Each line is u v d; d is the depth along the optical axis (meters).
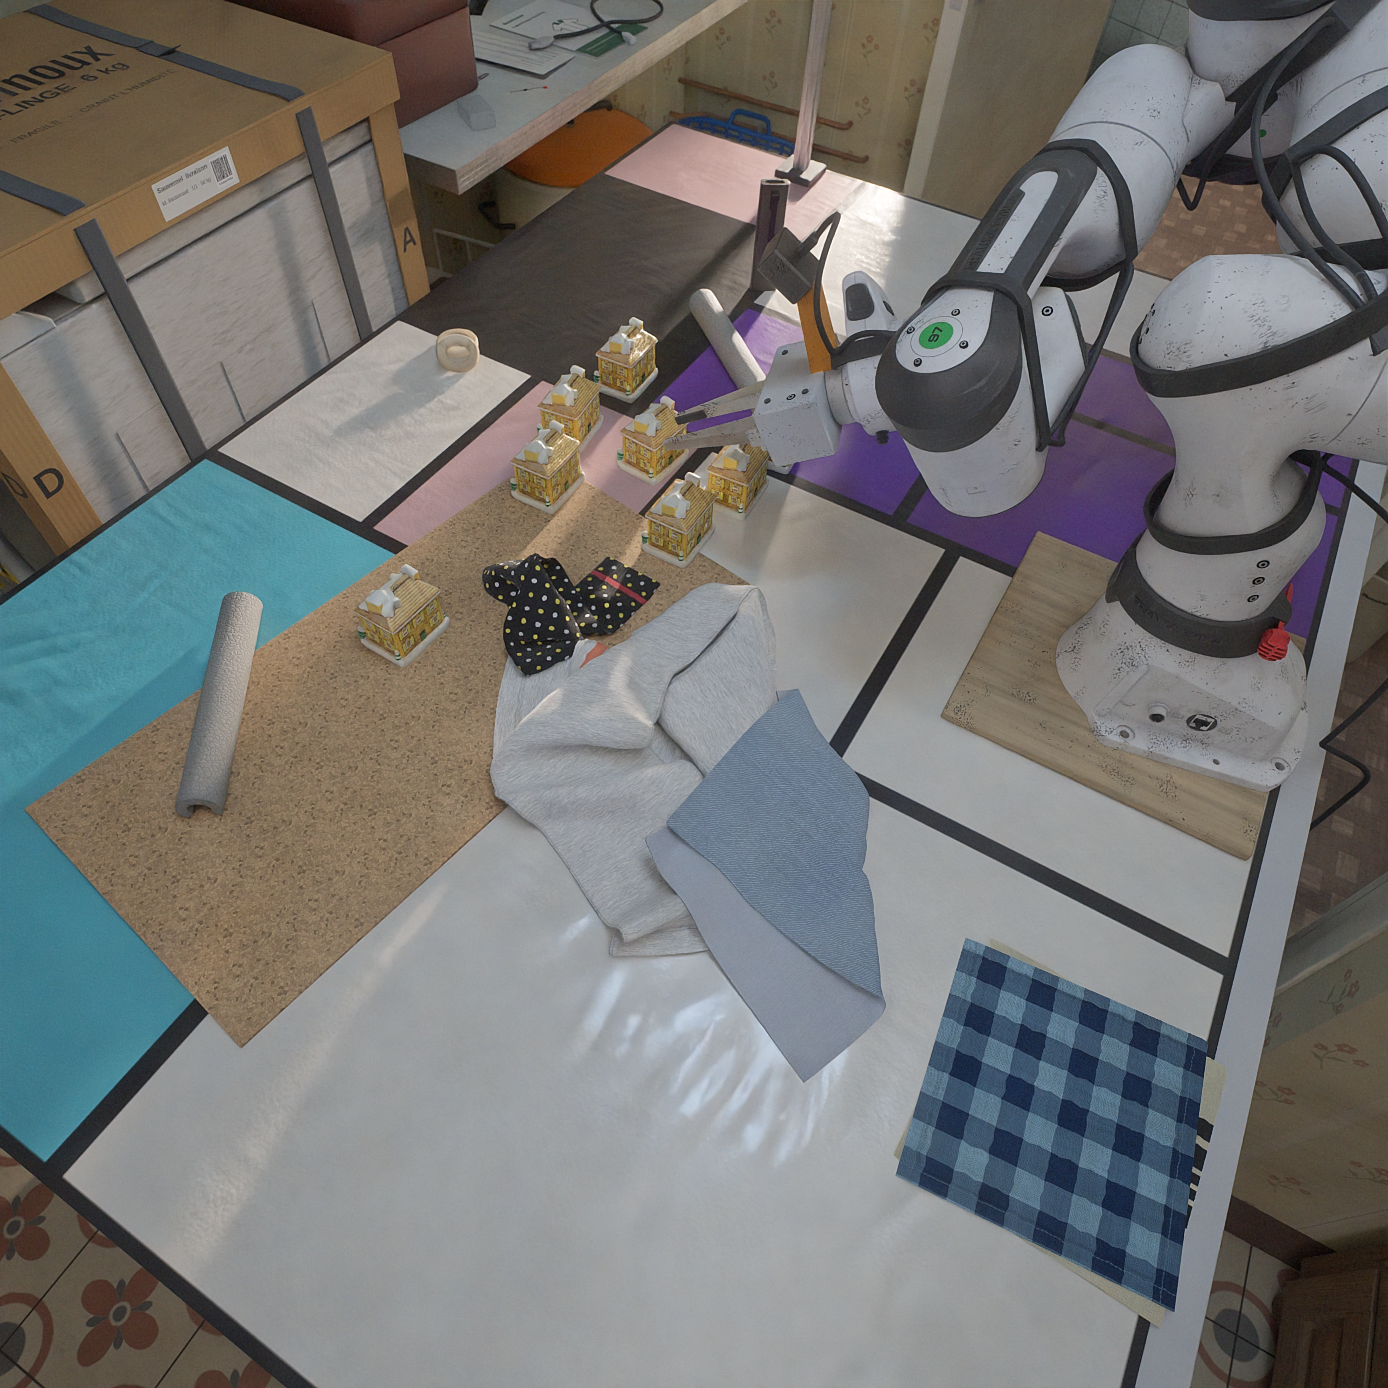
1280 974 1.005
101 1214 0.602
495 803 0.784
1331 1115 0.996
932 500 1.030
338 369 1.118
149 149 0.945
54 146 0.941
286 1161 0.624
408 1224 0.606
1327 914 0.984
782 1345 0.577
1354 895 0.947
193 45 1.092
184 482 0.995
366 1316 0.577
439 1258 0.596
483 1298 0.585
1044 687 0.871
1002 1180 0.634
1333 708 0.889
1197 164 0.785
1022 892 0.761
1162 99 0.731
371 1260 0.594
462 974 0.702
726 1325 0.582
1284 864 0.790
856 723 0.852
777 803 0.774
